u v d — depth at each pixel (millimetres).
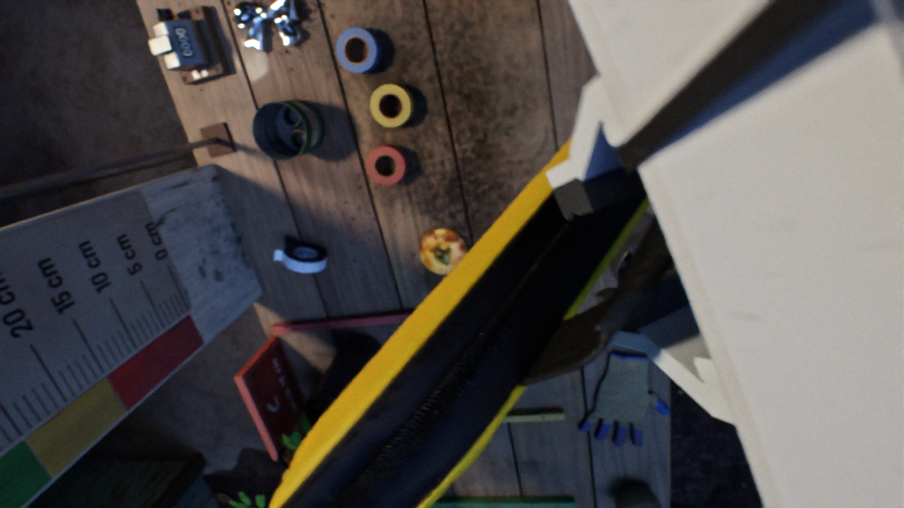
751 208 53
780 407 58
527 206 147
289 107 643
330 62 625
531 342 122
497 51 581
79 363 462
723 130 52
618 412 753
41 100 1636
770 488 66
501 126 618
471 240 697
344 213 714
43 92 1621
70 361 453
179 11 633
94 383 475
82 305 475
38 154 1737
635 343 105
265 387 775
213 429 2201
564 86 584
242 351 1951
